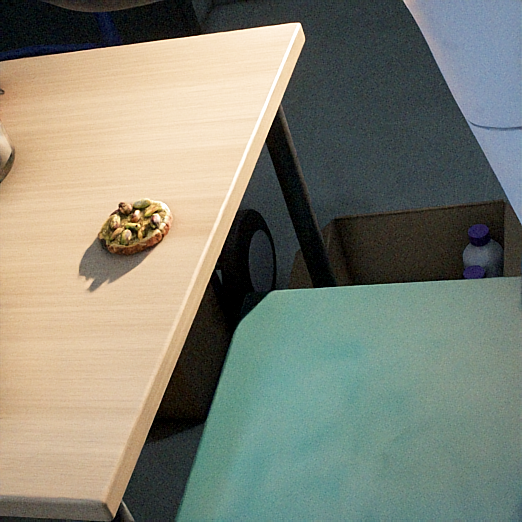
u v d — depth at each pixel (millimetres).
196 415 1826
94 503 766
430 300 1238
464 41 262
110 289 947
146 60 1259
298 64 2659
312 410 1161
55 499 778
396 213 1833
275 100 1134
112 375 861
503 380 1118
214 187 1021
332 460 1102
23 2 2156
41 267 1002
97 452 801
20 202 1099
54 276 985
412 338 1201
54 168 1132
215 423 1187
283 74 1161
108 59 1289
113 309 924
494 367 1135
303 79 2597
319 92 2532
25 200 1100
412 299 1248
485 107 271
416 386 1146
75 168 1119
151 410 840
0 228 1073
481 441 1067
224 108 1126
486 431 1075
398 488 1053
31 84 1296
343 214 2156
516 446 1051
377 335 1220
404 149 2264
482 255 1765
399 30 2645
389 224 1852
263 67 1169
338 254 1878
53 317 940
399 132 2316
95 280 963
